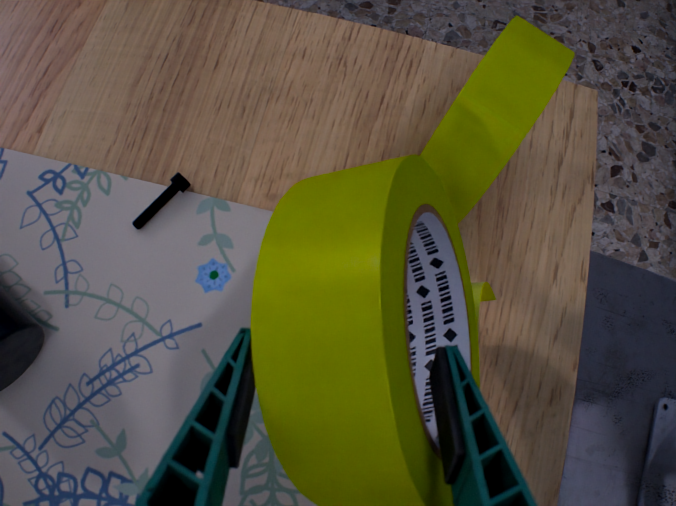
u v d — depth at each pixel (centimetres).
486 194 27.7
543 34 20.0
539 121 29.3
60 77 27.7
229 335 24.5
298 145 27.6
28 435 22.4
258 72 28.6
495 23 122.0
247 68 28.6
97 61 28.1
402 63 29.5
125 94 27.6
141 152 26.8
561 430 24.6
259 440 23.3
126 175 26.4
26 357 22.3
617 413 36.4
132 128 27.1
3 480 21.7
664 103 120.5
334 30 29.8
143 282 24.8
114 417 23.0
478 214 27.3
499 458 9.4
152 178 26.4
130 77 28.0
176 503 9.0
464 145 19.3
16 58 27.8
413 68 29.5
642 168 114.4
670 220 111.4
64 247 25.0
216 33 29.2
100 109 27.3
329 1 119.6
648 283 39.4
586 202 28.1
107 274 24.8
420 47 30.0
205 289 25.0
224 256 25.5
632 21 127.2
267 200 26.6
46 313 24.0
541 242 27.2
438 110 28.9
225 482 9.6
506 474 9.1
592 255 39.6
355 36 29.8
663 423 35.9
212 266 25.3
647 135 117.2
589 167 28.7
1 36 28.2
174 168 26.7
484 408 10.3
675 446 33.4
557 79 18.5
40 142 26.5
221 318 24.7
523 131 18.5
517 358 25.4
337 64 29.2
